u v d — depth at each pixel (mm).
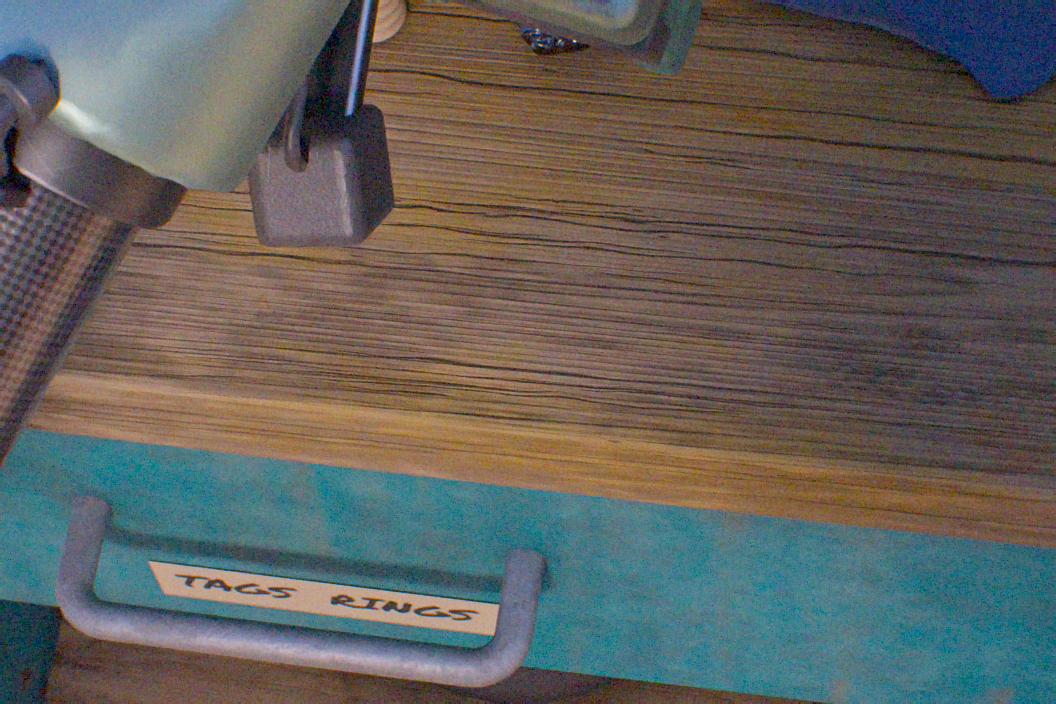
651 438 708
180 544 862
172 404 728
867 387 710
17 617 1400
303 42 482
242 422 732
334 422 722
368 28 541
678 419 710
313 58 492
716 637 865
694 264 729
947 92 749
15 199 473
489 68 760
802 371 714
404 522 814
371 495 799
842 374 713
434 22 768
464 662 804
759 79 754
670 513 776
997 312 718
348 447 737
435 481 781
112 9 460
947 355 713
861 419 707
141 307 733
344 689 1462
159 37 462
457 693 1455
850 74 753
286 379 722
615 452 712
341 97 540
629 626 868
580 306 726
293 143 521
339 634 811
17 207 476
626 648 887
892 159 740
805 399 710
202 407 727
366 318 728
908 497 710
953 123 744
